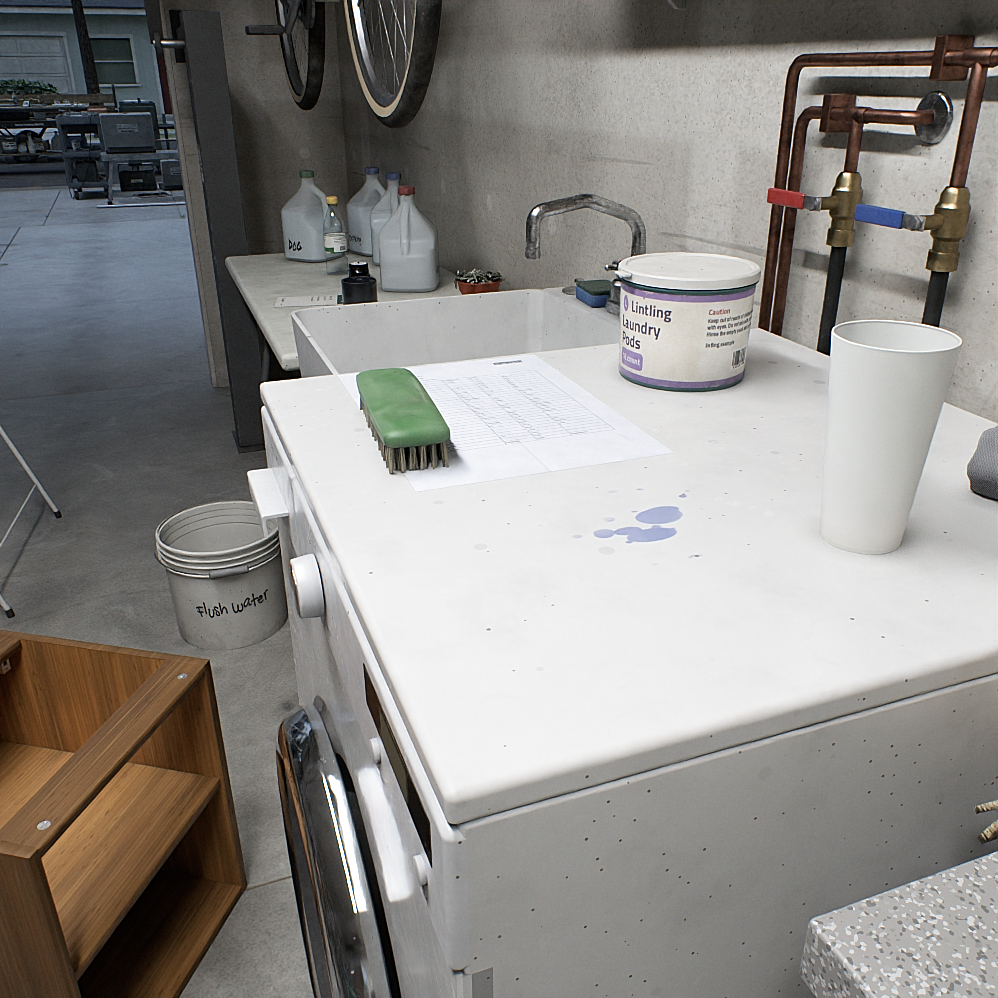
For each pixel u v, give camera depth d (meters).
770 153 1.311
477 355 1.858
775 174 1.251
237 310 3.242
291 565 0.745
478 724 0.481
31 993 1.160
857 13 1.119
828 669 0.524
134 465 3.302
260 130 3.767
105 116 9.367
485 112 2.324
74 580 2.557
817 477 0.771
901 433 0.601
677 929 0.538
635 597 0.596
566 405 0.937
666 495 0.739
